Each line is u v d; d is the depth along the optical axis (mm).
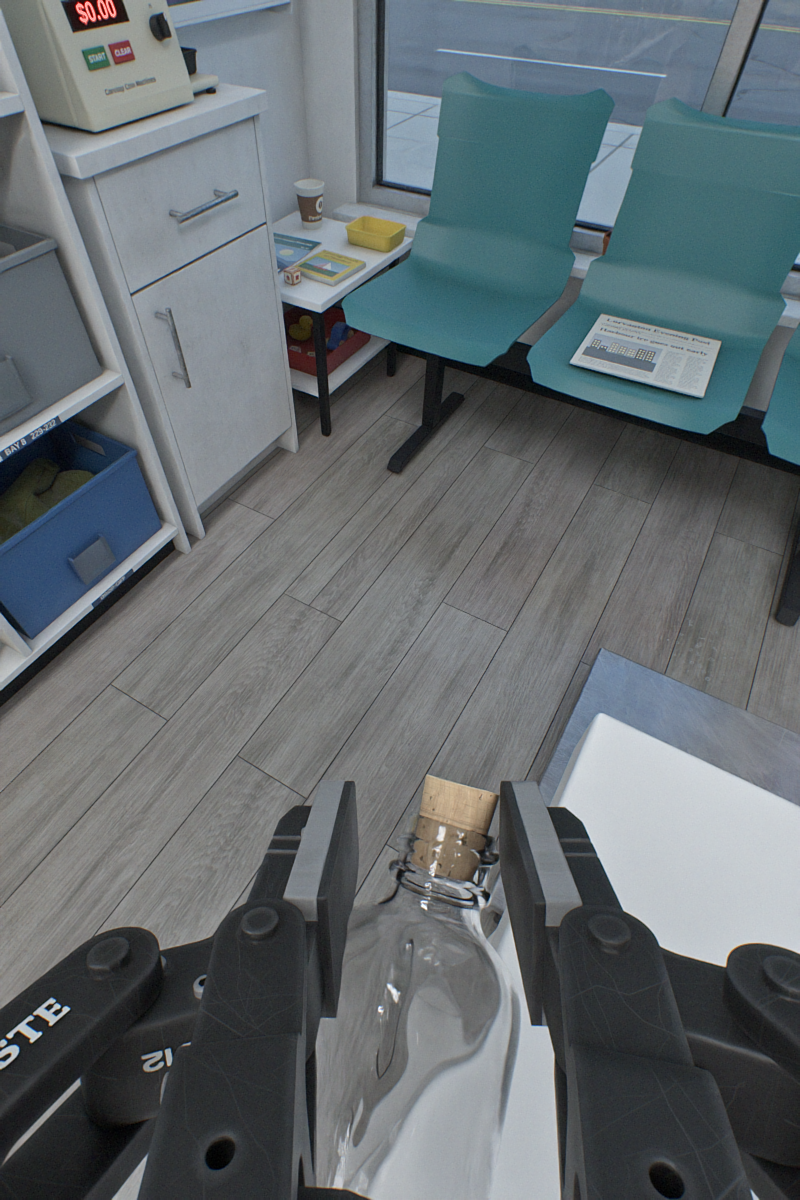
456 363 2117
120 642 1392
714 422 1191
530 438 1877
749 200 1287
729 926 201
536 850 94
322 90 1729
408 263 1649
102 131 986
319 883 88
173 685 1321
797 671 1344
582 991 67
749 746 1138
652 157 1319
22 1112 59
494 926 1024
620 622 1429
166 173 1062
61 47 888
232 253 1273
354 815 119
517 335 1362
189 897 1052
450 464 1796
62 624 1300
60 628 1293
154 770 1198
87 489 1228
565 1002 66
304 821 111
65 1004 68
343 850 103
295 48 1666
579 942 74
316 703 1293
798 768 1111
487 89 1418
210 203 1121
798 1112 64
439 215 1604
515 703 1293
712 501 1696
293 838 107
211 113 1074
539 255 1541
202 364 1334
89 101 938
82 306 1071
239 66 1537
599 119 1326
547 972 82
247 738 1242
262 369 1523
